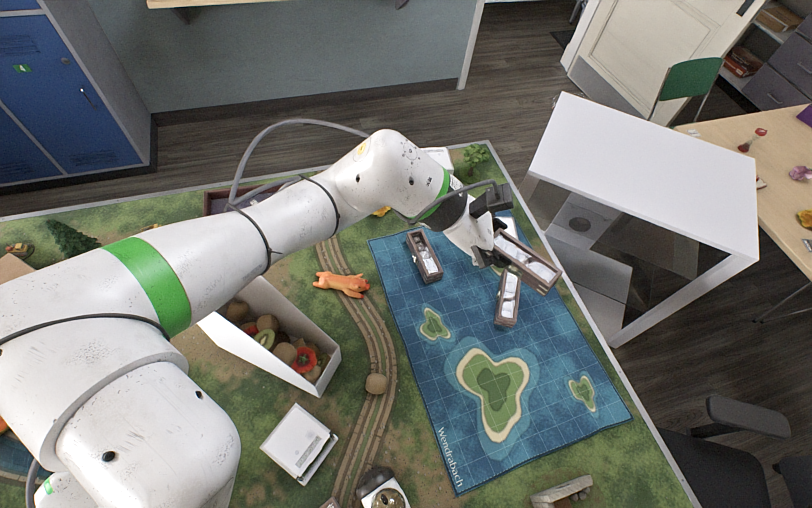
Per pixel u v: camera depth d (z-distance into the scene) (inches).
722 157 59.73
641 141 60.05
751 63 128.52
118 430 12.02
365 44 99.52
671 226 51.63
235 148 99.04
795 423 74.50
